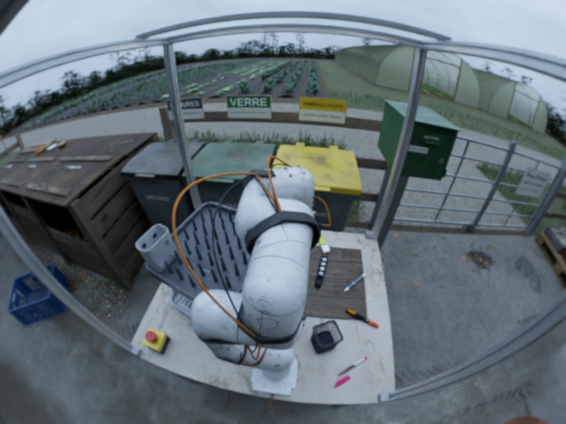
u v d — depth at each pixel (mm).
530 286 1268
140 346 595
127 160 1480
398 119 923
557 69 105
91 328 1180
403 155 761
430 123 798
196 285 582
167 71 703
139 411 793
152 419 773
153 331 607
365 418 829
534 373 613
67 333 1080
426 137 844
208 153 1426
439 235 2001
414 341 1193
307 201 409
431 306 1392
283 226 301
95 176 1206
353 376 545
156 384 971
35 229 1487
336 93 7413
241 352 401
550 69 118
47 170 1343
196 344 635
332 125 1672
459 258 1732
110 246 1343
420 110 982
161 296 775
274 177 409
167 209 1488
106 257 1273
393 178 824
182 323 694
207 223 785
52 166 1399
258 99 1549
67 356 931
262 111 1601
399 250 1885
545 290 1158
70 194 1042
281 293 225
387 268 1736
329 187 1156
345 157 1375
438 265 1702
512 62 192
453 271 1624
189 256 670
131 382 940
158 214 1542
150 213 1554
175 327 677
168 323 687
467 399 735
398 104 1036
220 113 1739
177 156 1407
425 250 1859
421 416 754
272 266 249
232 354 397
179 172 1277
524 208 2164
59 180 1189
